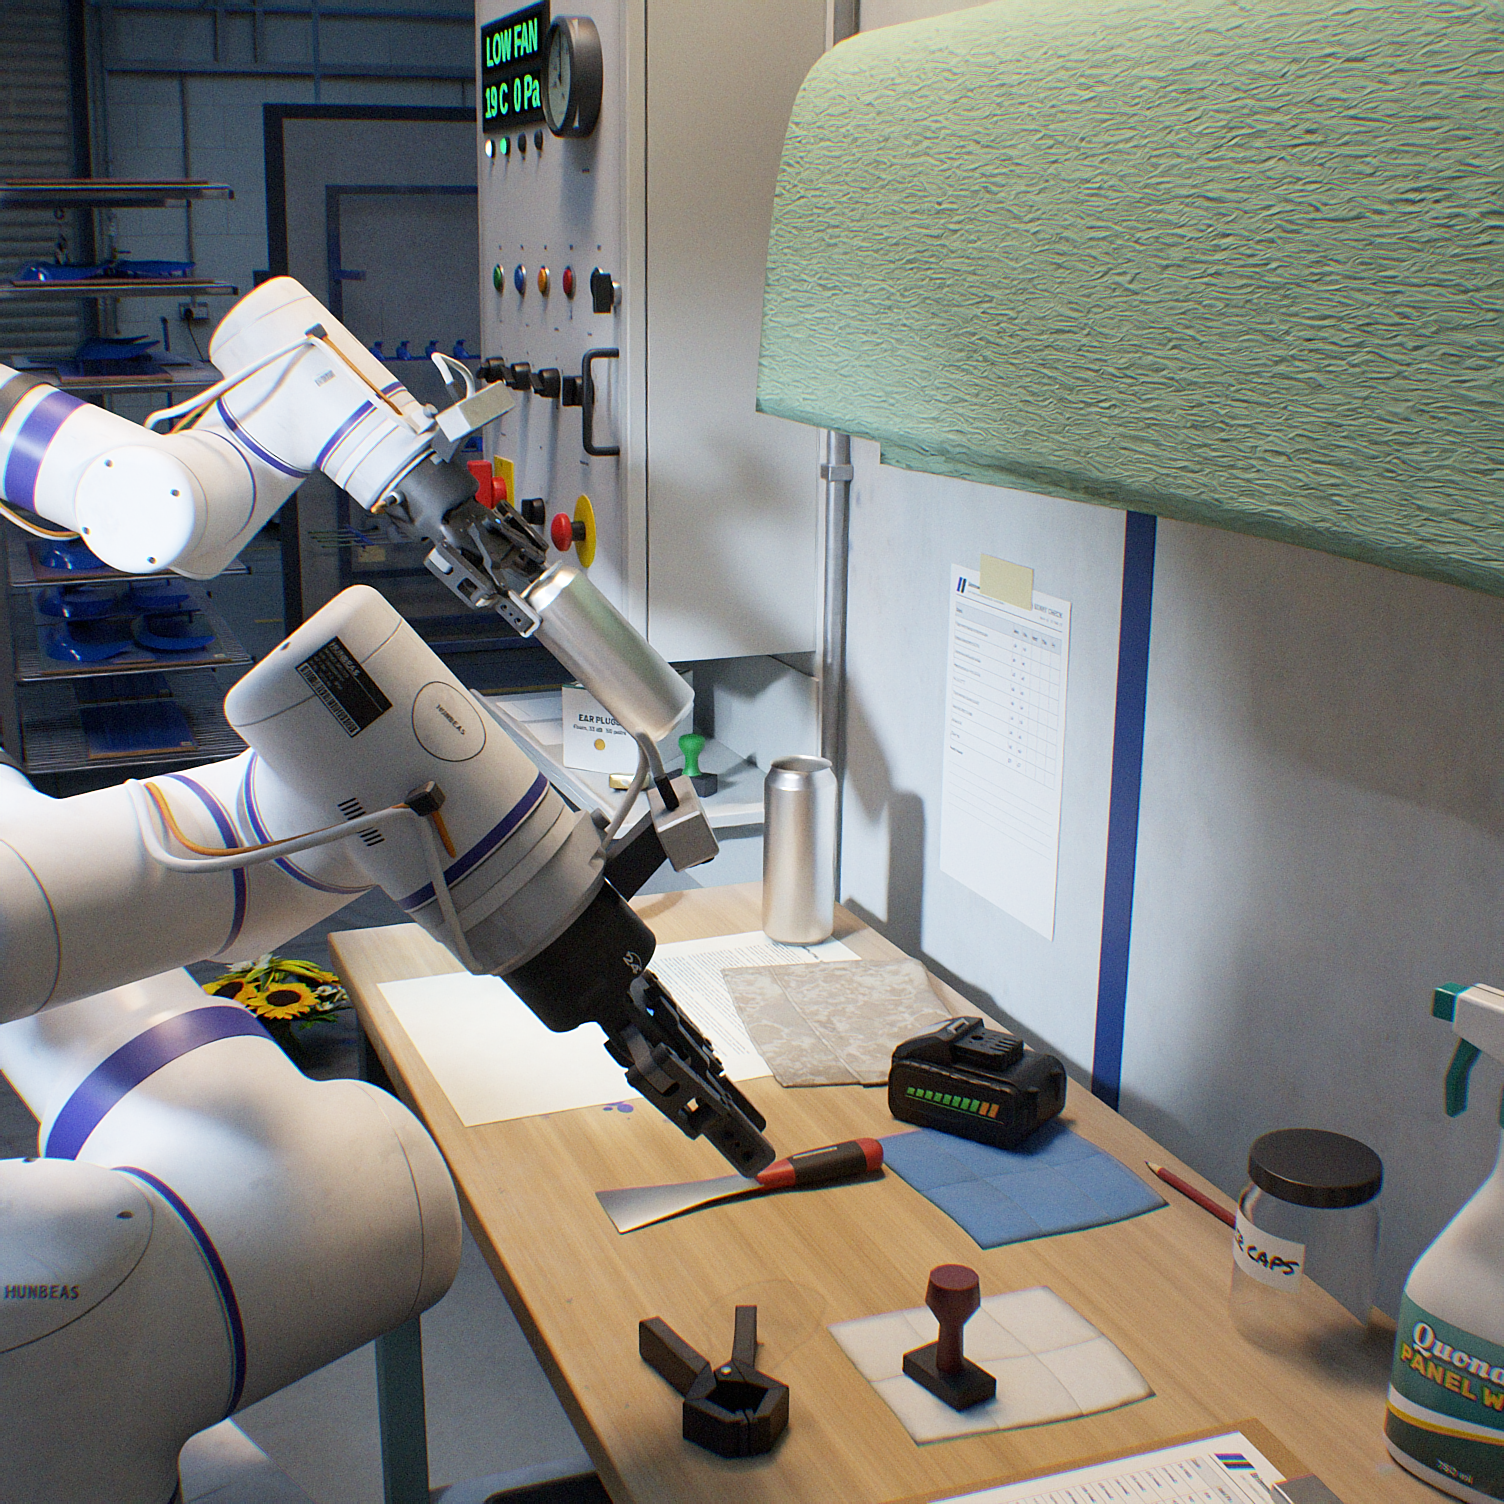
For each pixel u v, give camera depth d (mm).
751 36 1858
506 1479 1945
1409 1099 1212
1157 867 1467
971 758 1735
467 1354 2624
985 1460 995
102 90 9528
